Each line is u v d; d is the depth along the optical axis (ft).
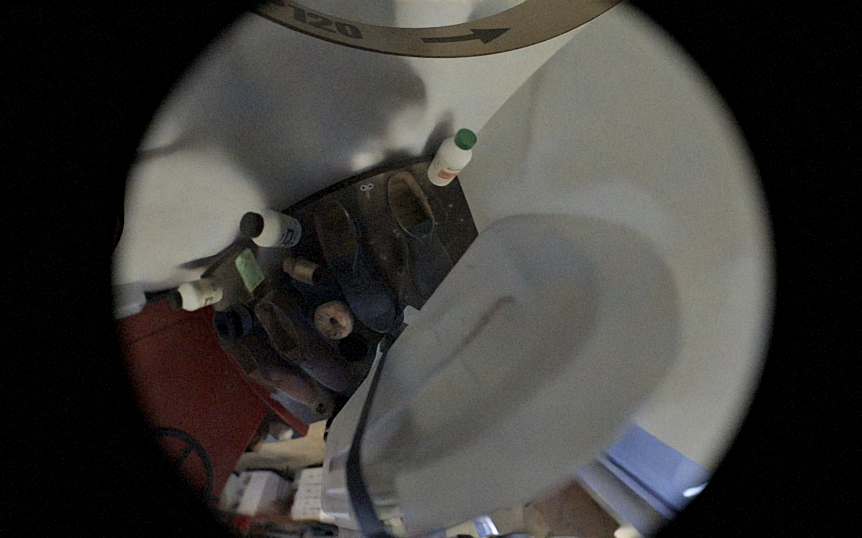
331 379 0.910
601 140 0.359
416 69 0.324
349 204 0.920
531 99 0.489
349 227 0.861
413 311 0.396
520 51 0.257
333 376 0.916
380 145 0.768
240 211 0.499
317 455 3.534
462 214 1.190
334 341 1.013
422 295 1.137
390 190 0.899
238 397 0.579
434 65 0.321
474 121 0.795
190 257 0.345
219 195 0.302
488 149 0.967
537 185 0.794
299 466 3.218
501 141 0.830
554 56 0.245
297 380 0.845
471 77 0.411
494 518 5.237
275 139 0.323
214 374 0.461
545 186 0.750
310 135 0.426
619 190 0.403
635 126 0.212
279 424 0.864
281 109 0.231
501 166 0.959
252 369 0.624
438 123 0.738
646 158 0.242
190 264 0.374
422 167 1.031
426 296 1.091
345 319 0.941
